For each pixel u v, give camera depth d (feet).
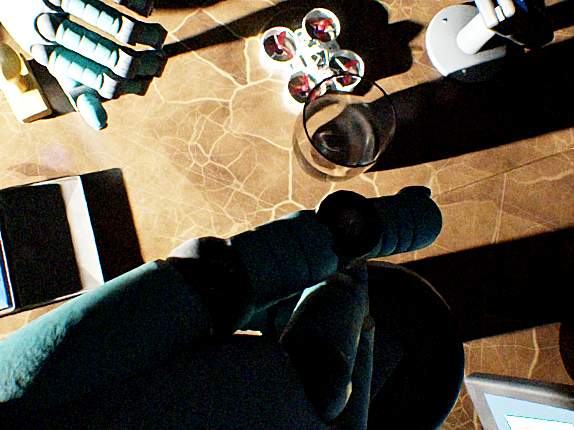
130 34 1.067
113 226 1.514
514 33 1.510
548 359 1.332
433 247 1.337
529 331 1.338
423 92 1.804
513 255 1.375
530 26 1.503
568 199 1.441
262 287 0.329
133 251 1.510
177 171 1.583
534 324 1.345
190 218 1.561
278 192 1.630
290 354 0.298
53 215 1.481
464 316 1.314
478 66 1.842
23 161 1.506
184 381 0.260
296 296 0.468
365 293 0.421
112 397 0.249
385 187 1.703
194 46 1.679
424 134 1.771
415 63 1.822
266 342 0.296
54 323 0.272
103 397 0.249
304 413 0.275
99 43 1.063
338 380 0.293
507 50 1.904
